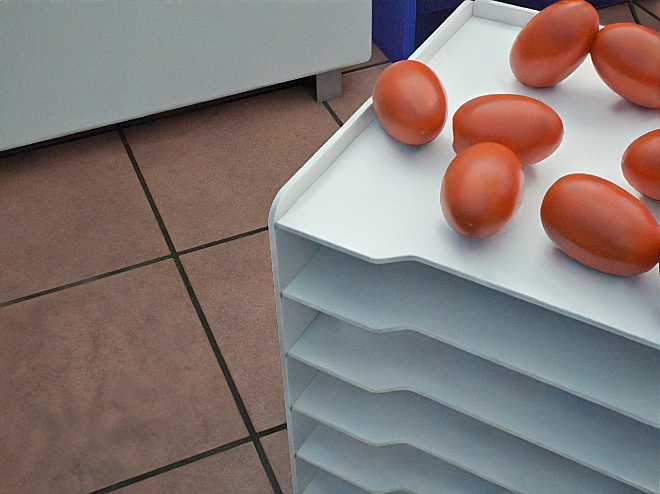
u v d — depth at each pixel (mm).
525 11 750
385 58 1484
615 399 553
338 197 603
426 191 606
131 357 1028
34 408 979
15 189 1257
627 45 635
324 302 619
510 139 587
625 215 516
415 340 675
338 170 625
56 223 1202
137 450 935
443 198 553
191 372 1009
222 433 948
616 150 633
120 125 1364
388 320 606
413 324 603
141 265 1138
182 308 1082
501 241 568
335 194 606
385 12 1439
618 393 557
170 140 1332
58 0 1133
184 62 1253
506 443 681
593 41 653
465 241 568
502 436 686
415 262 646
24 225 1200
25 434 954
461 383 644
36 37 1151
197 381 1000
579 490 650
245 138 1331
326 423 702
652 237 517
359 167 627
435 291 624
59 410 976
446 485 728
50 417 969
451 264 554
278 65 1316
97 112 1249
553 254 558
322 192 608
